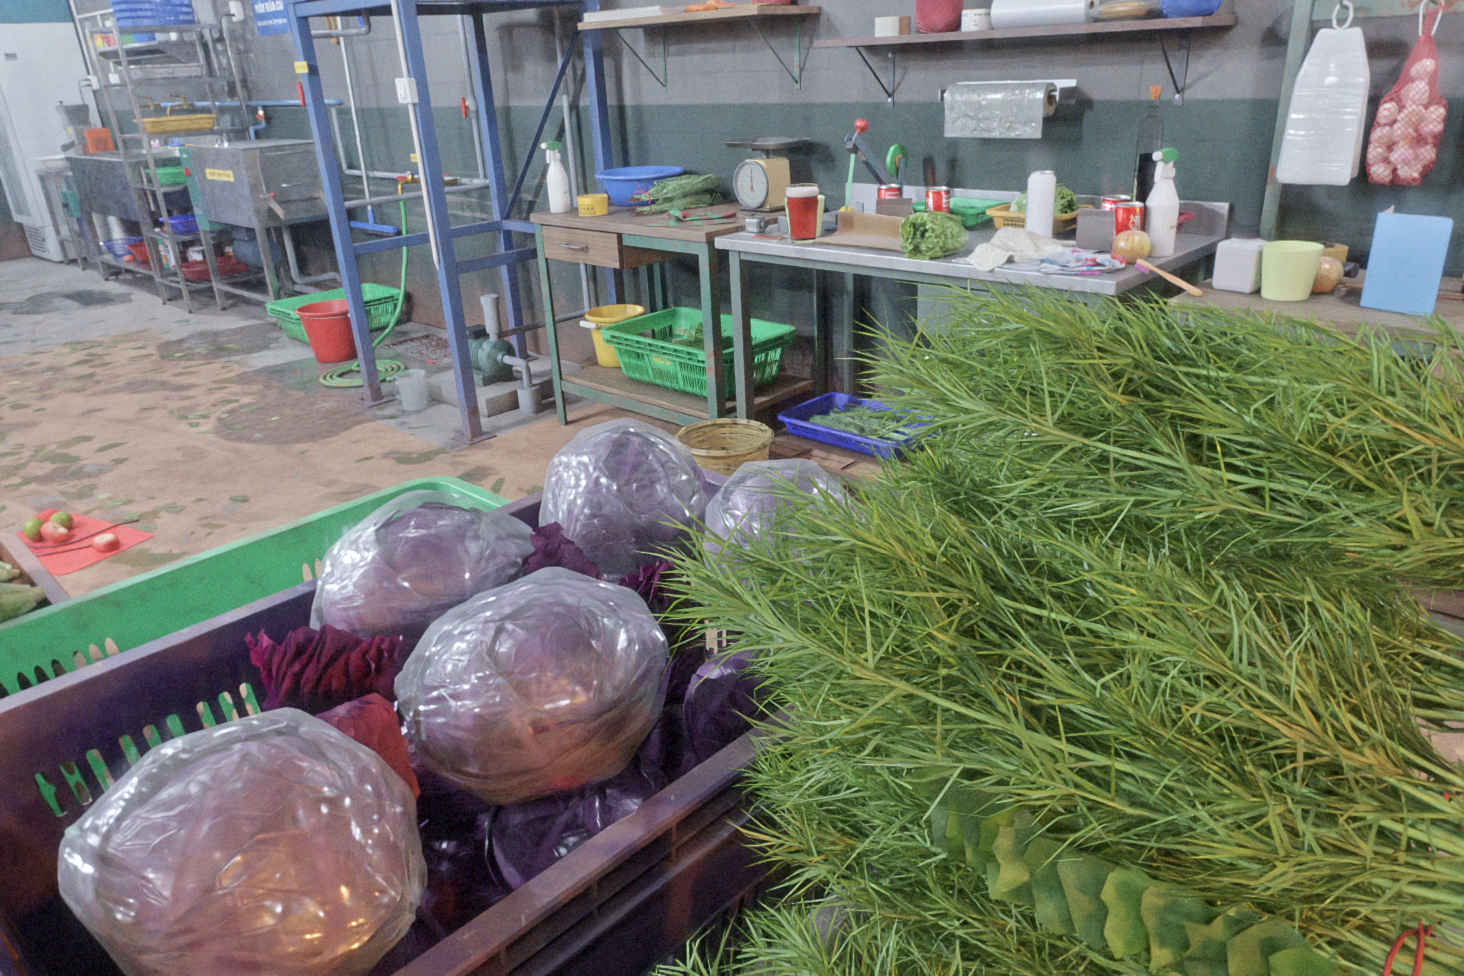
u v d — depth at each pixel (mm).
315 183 5439
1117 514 472
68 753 754
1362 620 310
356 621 750
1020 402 387
